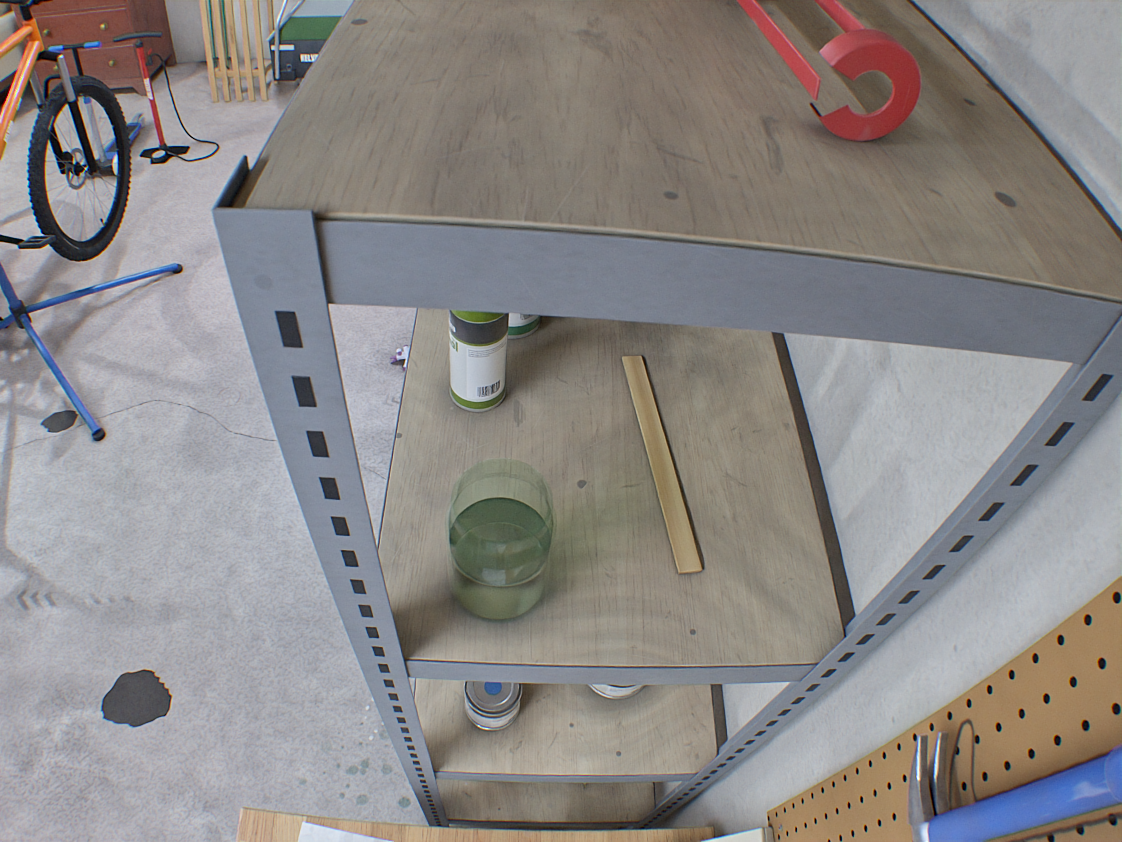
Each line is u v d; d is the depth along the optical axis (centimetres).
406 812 165.7
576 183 27.4
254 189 25.6
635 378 78.2
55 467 214.9
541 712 95.7
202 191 315.6
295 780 166.9
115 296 267.5
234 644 187.6
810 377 79.6
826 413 74.9
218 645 186.7
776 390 79.7
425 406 73.5
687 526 67.1
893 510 59.8
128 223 297.5
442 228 25.3
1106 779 25.5
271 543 208.8
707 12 41.8
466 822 122.6
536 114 30.6
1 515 200.6
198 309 266.7
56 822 148.0
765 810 80.6
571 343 81.1
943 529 48.4
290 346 29.3
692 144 30.3
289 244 25.3
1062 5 36.6
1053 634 35.2
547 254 26.3
